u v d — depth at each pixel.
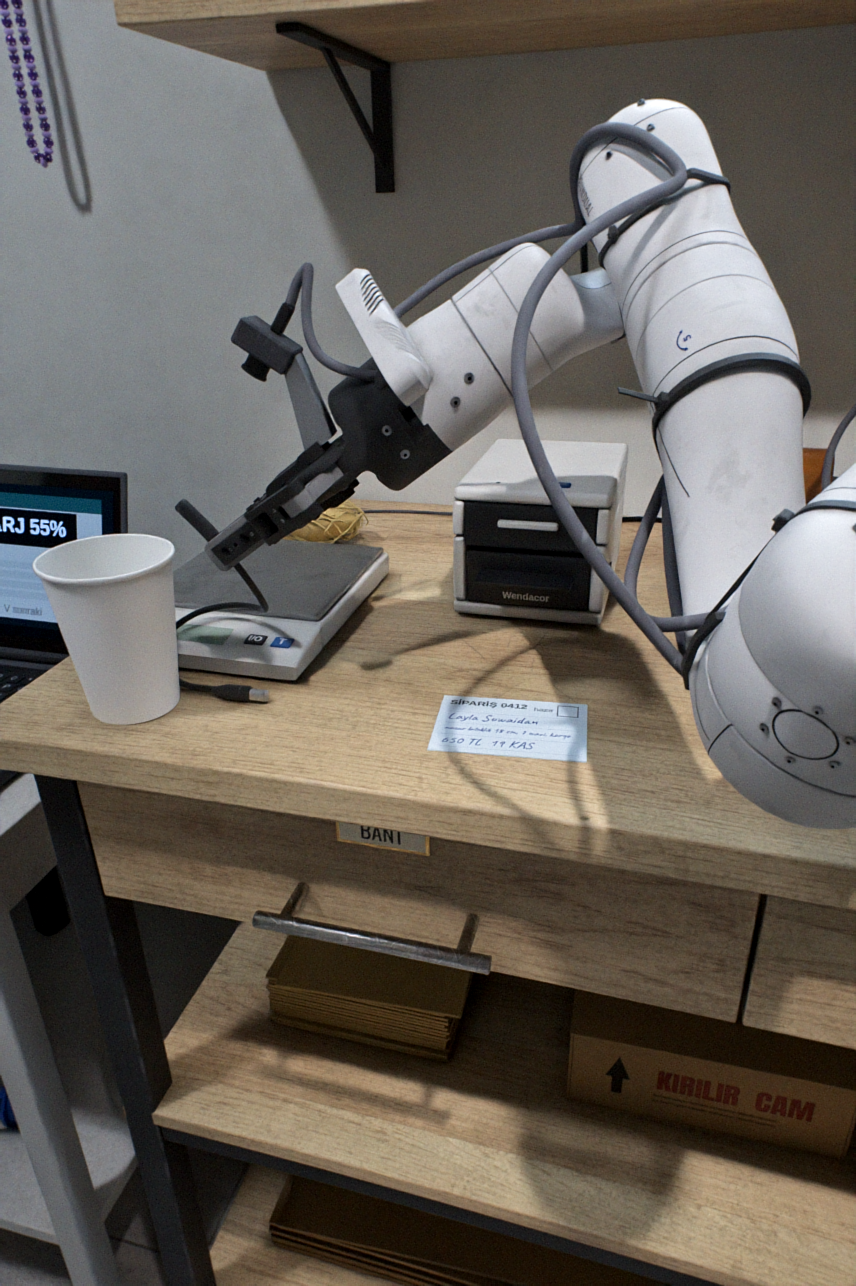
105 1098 1.118
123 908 0.731
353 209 0.943
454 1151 0.780
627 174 0.447
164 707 0.618
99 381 1.121
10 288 1.097
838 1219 0.727
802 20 0.740
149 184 0.992
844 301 0.859
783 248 0.853
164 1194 0.883
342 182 0.934
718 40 0.797
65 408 1.153
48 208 1.037
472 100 0.869
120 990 0.749
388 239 0.947
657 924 0.556
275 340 0.510
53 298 1.087
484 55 0.842
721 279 0.395
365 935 0.578
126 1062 0.796
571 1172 0.762
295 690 0.648
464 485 0.709
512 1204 0.739
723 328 0.382
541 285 0.368
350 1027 0.880
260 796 0.560
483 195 0.903
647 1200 0.741
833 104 0.796
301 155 0.934
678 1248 0.708
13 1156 1.056
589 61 0.829
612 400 0.958
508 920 0.590
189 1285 0.953
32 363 1.136
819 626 0.260
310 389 0.525
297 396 0.527
